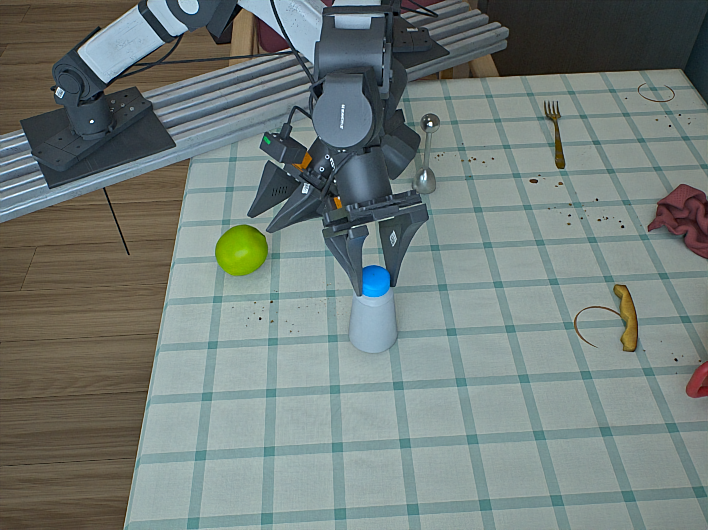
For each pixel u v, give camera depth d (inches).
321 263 36.70
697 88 83.85
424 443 29.23
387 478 28.16
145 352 68.87
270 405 30.63
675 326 33.44
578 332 33.23
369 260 36.81
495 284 35.49
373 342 31.98
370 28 27.66
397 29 49.93
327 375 31.71
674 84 48.39
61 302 73.65
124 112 42.97
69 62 37.03
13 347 69.54
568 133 44.53
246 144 44.16
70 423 63.36
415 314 34.17
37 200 39.61
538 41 74.07
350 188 27.71
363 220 28.09
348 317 34.09
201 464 28.70
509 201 39.98
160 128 42.39
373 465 28.56
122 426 63.06
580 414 30.12
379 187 27.71
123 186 87.05
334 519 26.99
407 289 35.33
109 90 102.71
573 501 27.38
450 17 52.41
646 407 30.32
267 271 36.34
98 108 40.15
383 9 28.26
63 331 70.89
